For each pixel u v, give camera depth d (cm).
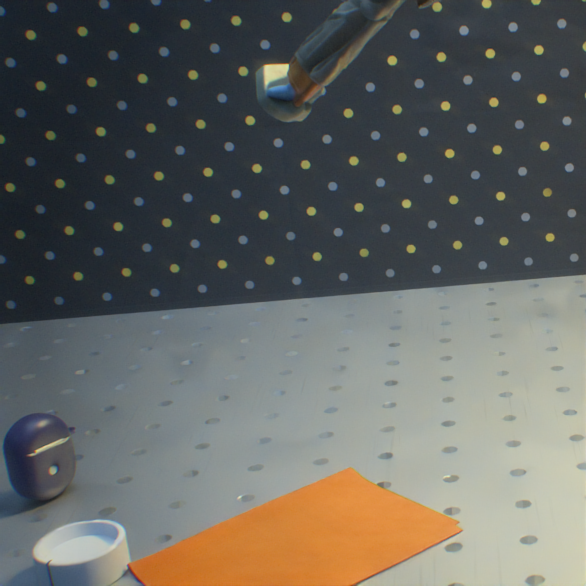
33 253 127.3
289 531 81.1
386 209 129.2
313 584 74.5
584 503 82.8
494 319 121.8
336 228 129.3
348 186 128.0
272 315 126.6
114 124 123.7
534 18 124.0
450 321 121.2
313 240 129.5
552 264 132.9
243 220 128.1
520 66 125.5
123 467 92.9
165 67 122.3
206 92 123.5
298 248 129.7
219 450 94.9
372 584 74.5
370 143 126.7
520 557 76.5
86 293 129.2
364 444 94.3
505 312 122.9
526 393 102.1
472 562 76.3
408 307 126.4
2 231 126.2
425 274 131.9
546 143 128.4
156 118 123.9
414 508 83.2
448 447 93.0
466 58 124.7
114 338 122.6
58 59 121.1
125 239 127.7
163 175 125.8
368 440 94.9
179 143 124.9
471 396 102.2
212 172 126.2
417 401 101.9
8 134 123.0
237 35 121.9
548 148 128.6
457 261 131.8
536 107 127.0
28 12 119.4
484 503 83.7
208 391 107.0
